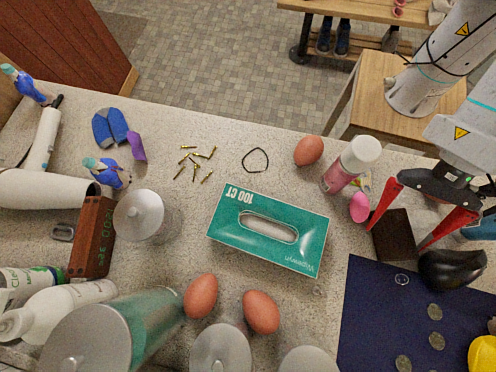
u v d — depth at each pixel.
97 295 0.391
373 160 0.328
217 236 0.432
